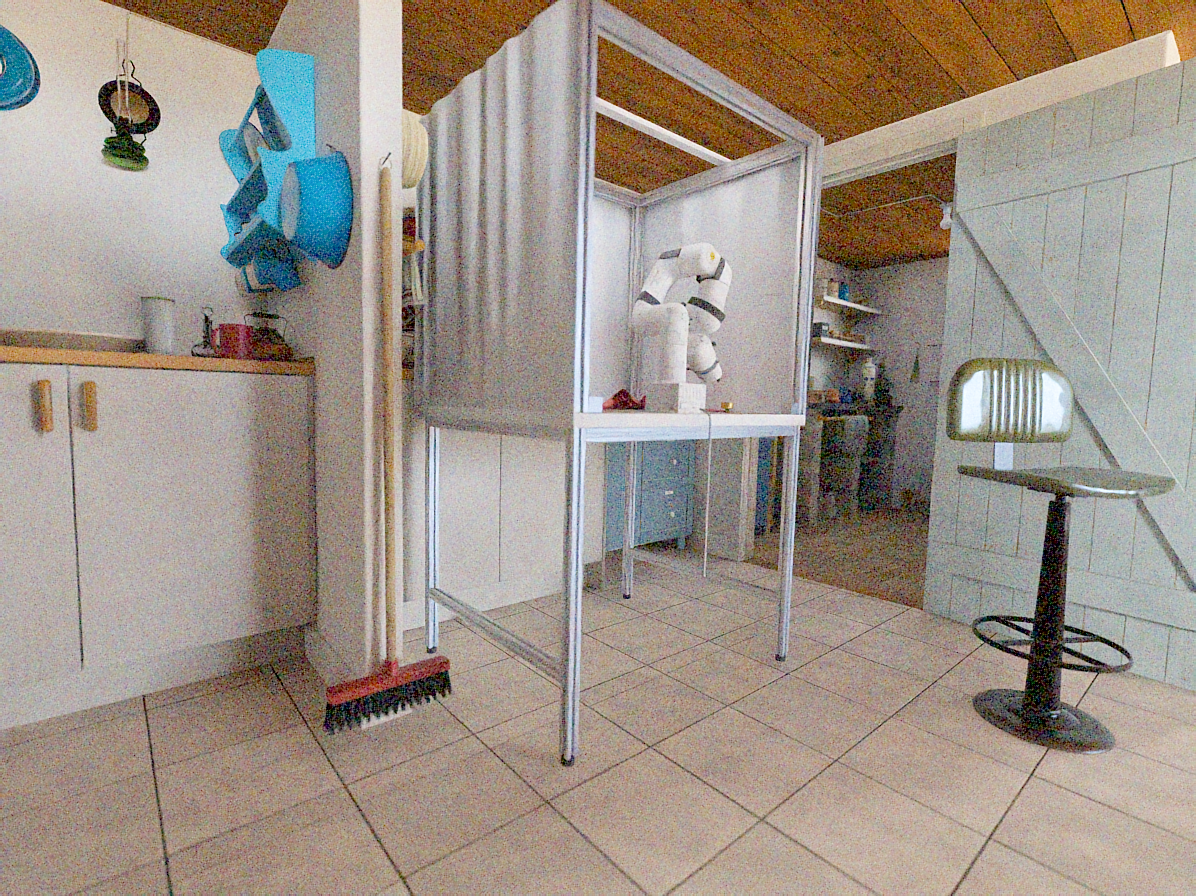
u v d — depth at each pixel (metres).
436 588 1.806
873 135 2.419
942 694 1.645
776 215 1.847
